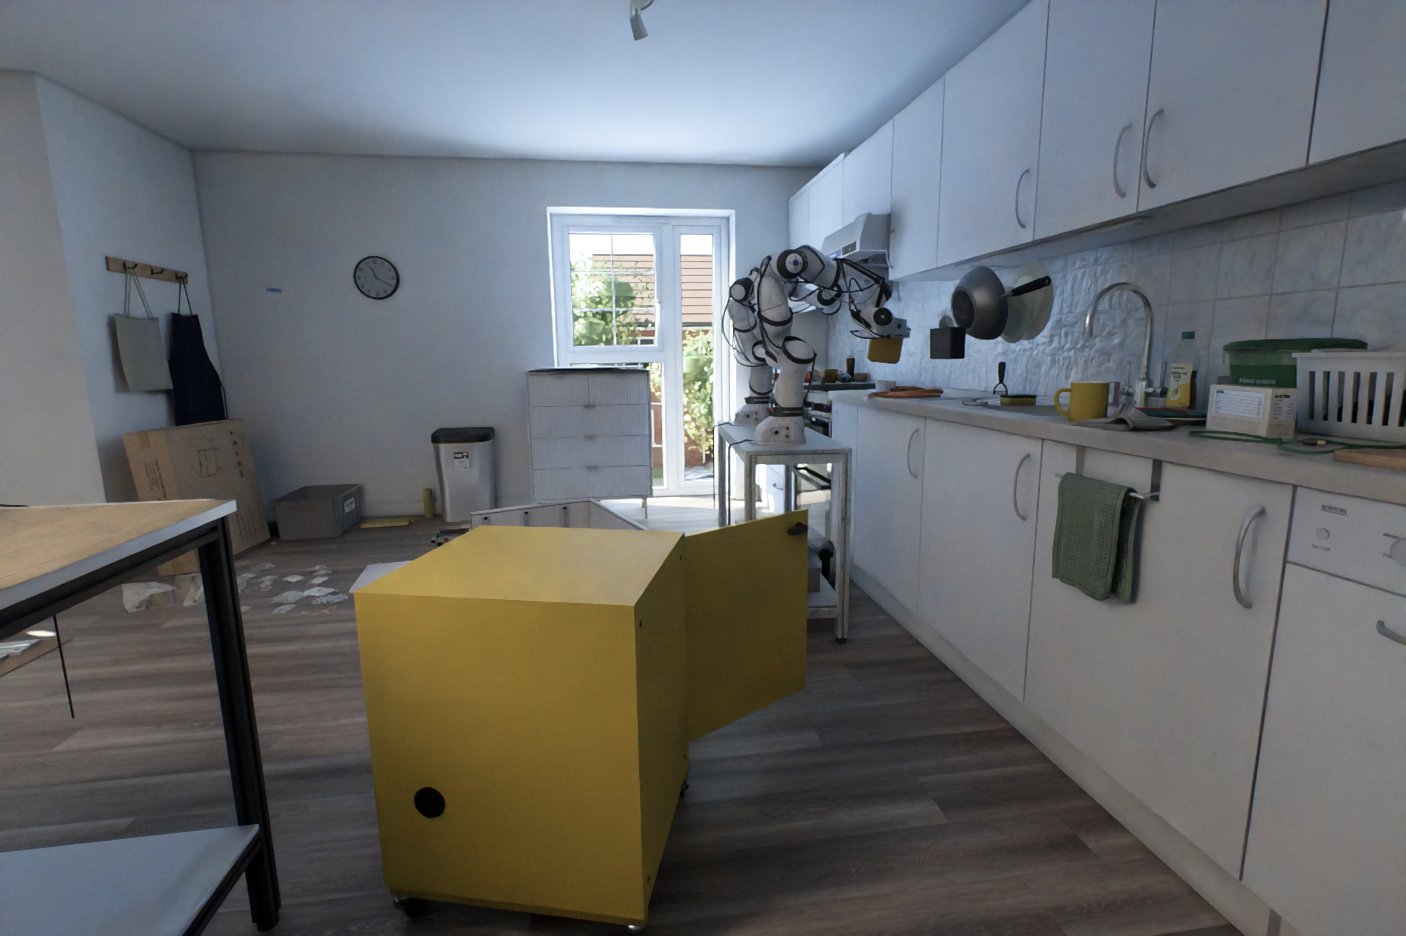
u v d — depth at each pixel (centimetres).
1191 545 119.9
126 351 332.4
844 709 197.9
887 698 203.9
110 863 110.9
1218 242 173.1
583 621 106.1
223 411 414.5
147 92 315.4
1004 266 255.4
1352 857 95.3
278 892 126.0
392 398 441.3
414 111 344.4
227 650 114.3
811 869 136.6
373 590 112.9
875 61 293.5
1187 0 145.4
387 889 133.0
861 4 245.5
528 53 280.9
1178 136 148.9
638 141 397.4
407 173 420.6
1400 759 89.0
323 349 430.1
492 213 431.7
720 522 339.9
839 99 336.6
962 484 197.2
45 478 317.6
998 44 213.9
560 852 114.2
